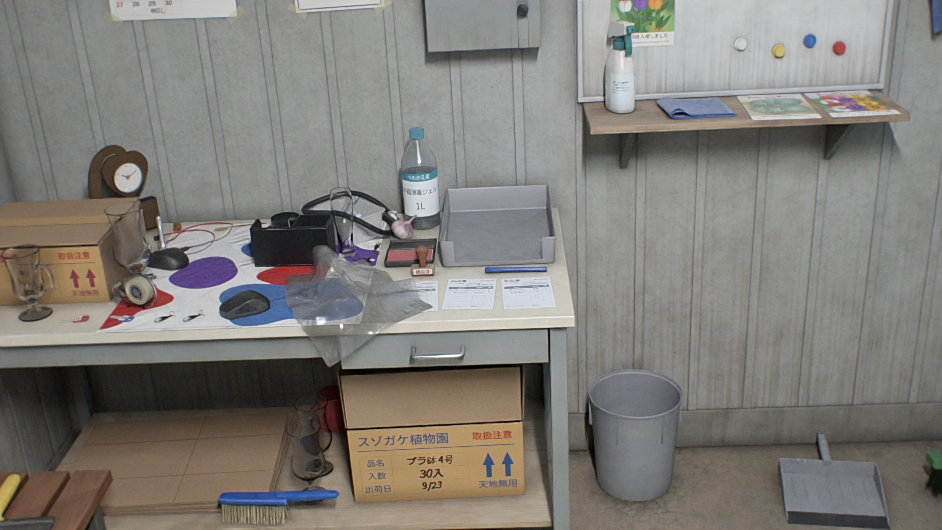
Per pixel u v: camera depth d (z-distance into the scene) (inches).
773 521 101.59
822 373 110.08
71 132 101.42
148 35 97.33
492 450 93.43
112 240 88.23
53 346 83.52
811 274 105.28
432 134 100.51
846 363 109.51
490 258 91.08
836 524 100.59
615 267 105.72
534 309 81.69
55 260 85.83
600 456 105.85
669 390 107.19
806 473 108.20
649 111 93.86
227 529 93.23
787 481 107.17
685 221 103.47
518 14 92.00
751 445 113.69
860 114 89.28
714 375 110.53
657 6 94.22
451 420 91.89
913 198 101.84
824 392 111.01
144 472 100.25
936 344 108.31
